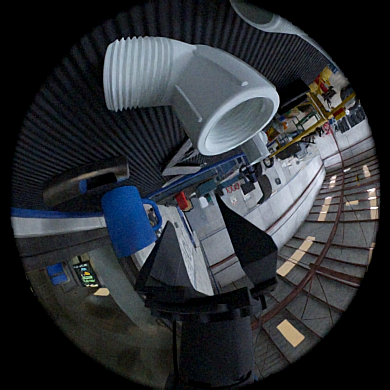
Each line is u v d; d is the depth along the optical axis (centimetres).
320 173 873.9
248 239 5.1
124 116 5.3
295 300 208.9
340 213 307.8
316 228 536.4
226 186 303.3
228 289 595.5
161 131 9.0
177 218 205.3
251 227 5.6
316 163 885.9
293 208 761.6
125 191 14.3
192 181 98.0
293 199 772.7
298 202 774.0
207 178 99.1
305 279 236.2
